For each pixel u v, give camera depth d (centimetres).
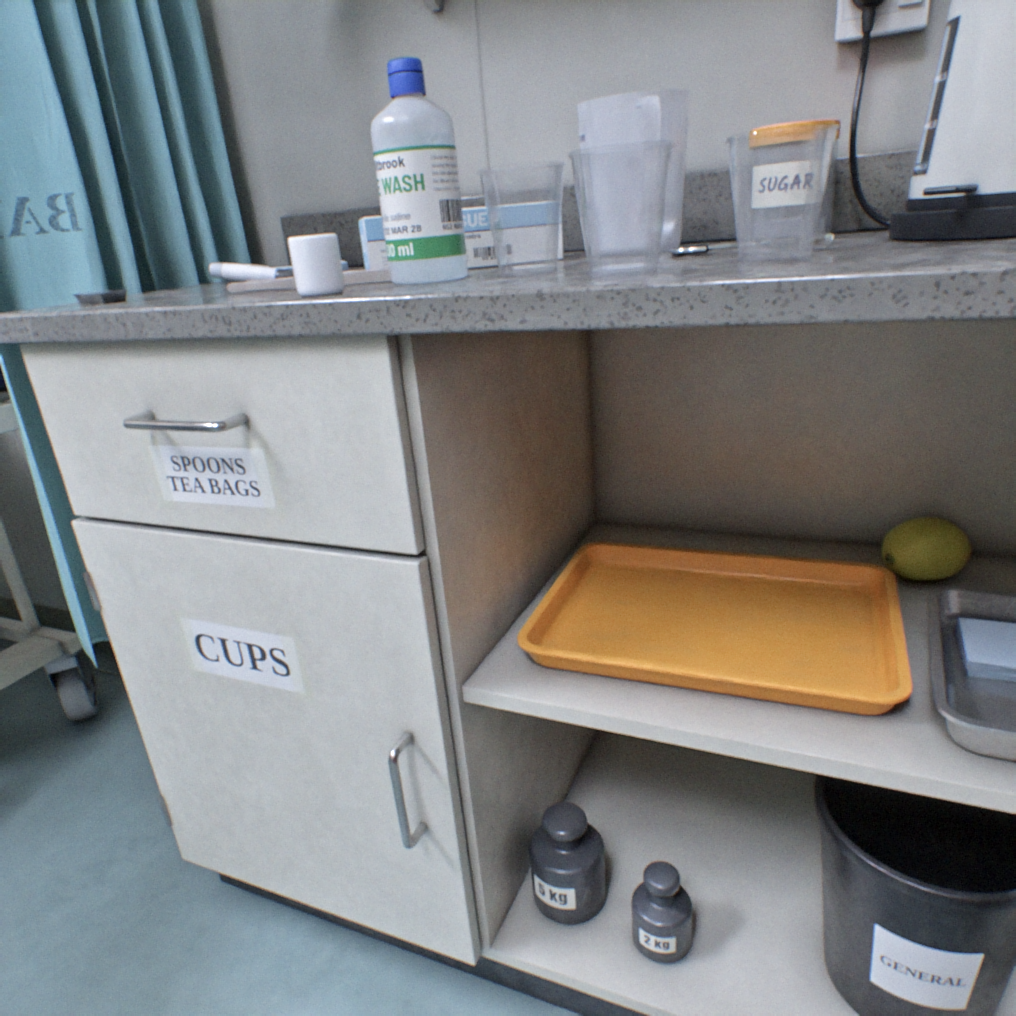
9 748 148.6
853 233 80.7
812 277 44.2
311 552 71.2
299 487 69.2
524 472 84.2
